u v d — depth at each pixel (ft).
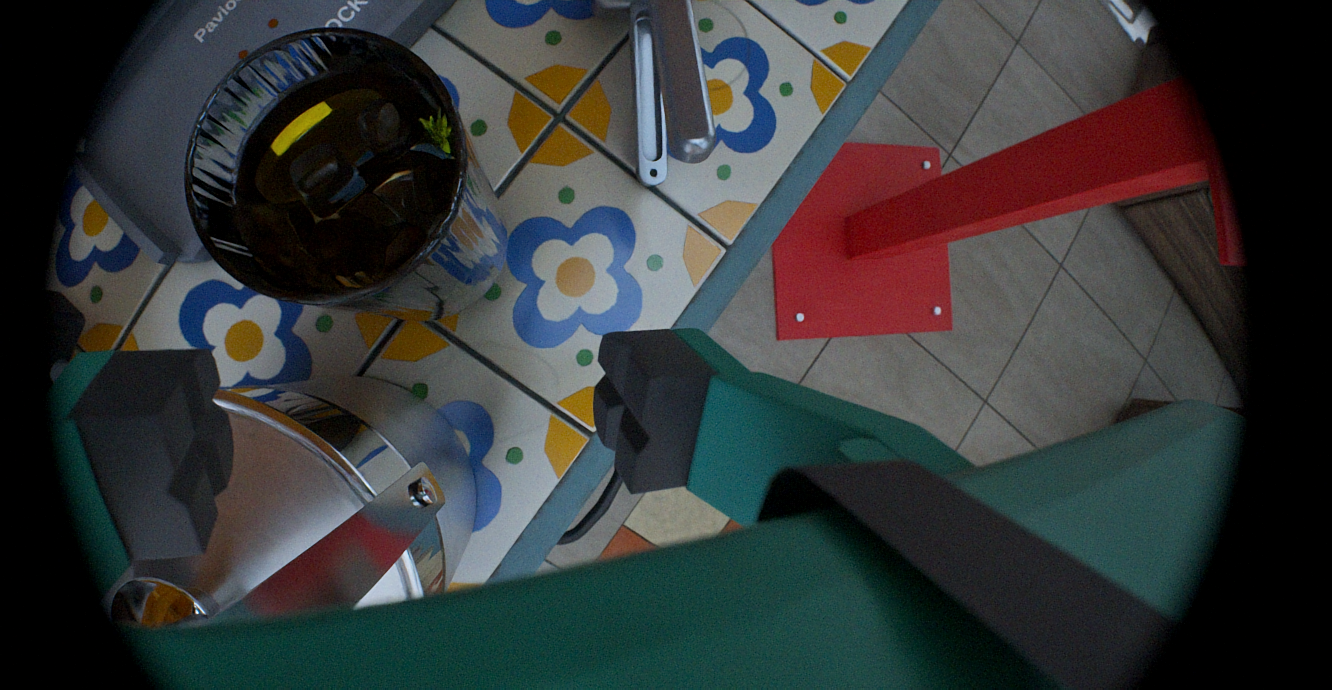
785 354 3.889
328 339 0.907
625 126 0.989
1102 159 1.877
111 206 0.761
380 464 0.574
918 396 4.071
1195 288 4.257
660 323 1.003
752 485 0.211
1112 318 4.417
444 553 0.645
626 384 0.222
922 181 4.023
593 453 0.996
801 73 1.046
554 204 0.969
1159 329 4.536
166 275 0.858
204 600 0.431
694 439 0.224
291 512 0.501
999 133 4.196
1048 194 2.165
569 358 0.976
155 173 0.809
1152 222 4.092
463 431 0.944
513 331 0.959
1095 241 4.378
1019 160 2.303
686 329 0.252
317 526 0.507
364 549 0.402
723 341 3.813
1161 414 0.171
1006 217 2.488
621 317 0.988
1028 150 2.244
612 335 0.235
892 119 4.024
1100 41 4.430
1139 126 1.687
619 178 0.988
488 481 0.952
